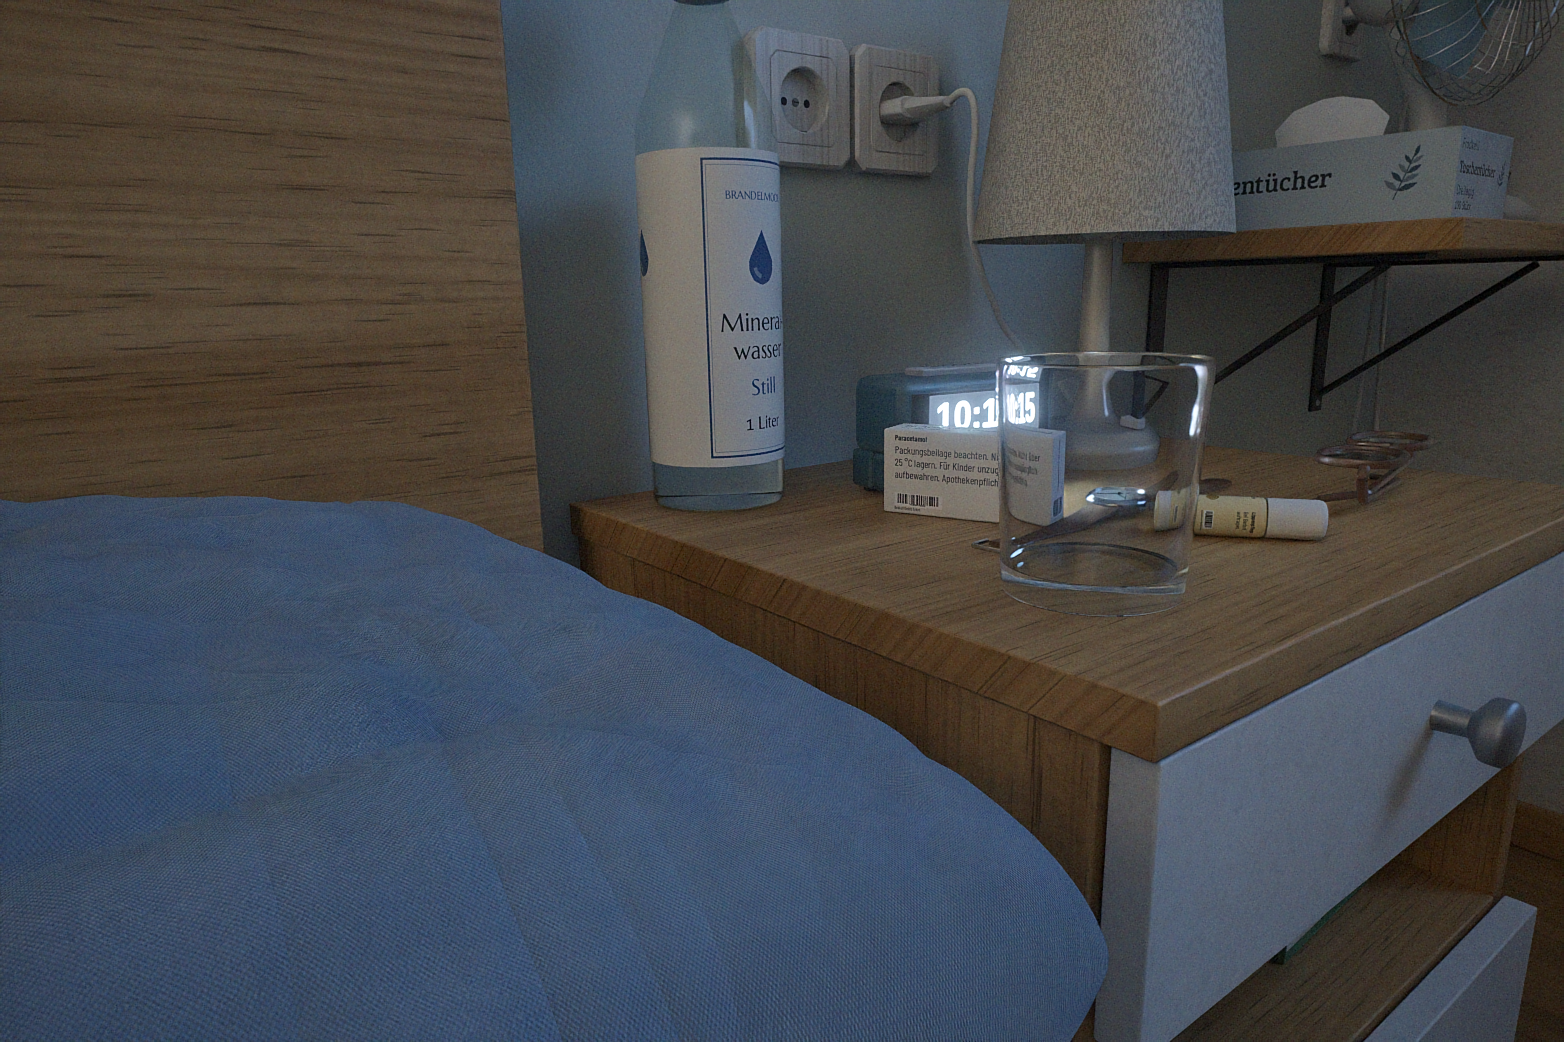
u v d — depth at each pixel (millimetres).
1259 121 994
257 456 454
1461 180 705
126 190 408
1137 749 298
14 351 395
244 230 436
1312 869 386
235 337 441
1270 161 791
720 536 500
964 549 465
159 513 294
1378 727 403
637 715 184
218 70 420
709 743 176
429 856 127
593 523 568
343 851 123
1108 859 322
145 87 406
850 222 699
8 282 390
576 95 562
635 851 140
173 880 114
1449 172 700
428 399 497
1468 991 553
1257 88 981
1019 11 622
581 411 598
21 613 163
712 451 539
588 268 585
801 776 174
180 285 425
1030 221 615
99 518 242
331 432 472
